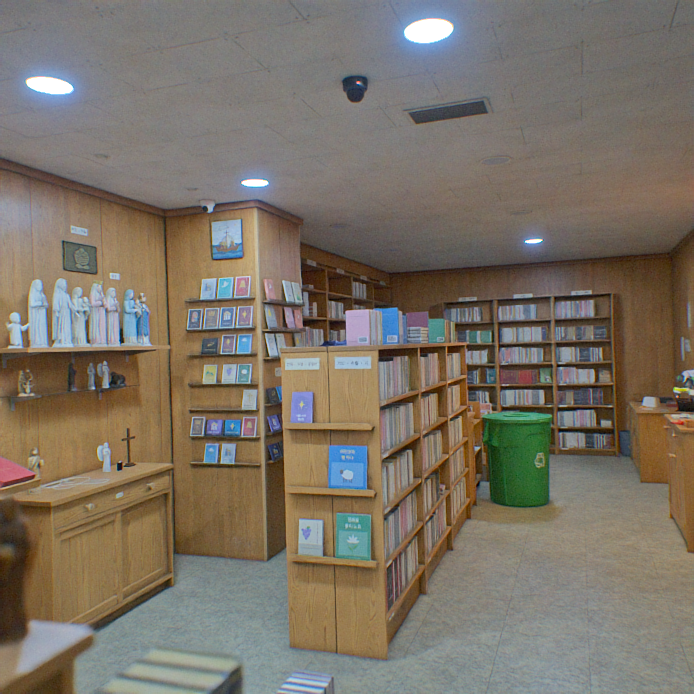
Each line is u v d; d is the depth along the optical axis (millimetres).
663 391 9032
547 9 2275
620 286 9194
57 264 4180
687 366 7926
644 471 7314
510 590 4277
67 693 804
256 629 3806
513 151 3928
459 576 4552
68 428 4226
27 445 3918
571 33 2457
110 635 3809
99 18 2244
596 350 9041
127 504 4116
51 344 4112
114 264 4685
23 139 3462
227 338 5078
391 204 5277
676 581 4379
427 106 3137
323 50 2517
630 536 5372
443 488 5000
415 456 4250
